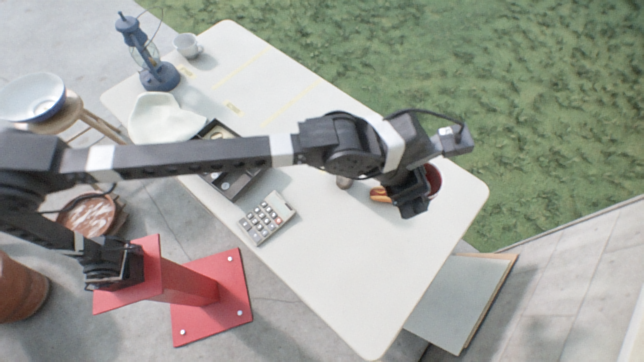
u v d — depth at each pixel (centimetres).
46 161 30.8
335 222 77.8
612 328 58.1
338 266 72.4
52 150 31.6
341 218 78.3
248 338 129.6
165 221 154.8
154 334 130.0
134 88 99.8
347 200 80.8
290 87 100.5
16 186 29.6
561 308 74.5
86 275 64.8
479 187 82.9
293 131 91.7
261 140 36.2
